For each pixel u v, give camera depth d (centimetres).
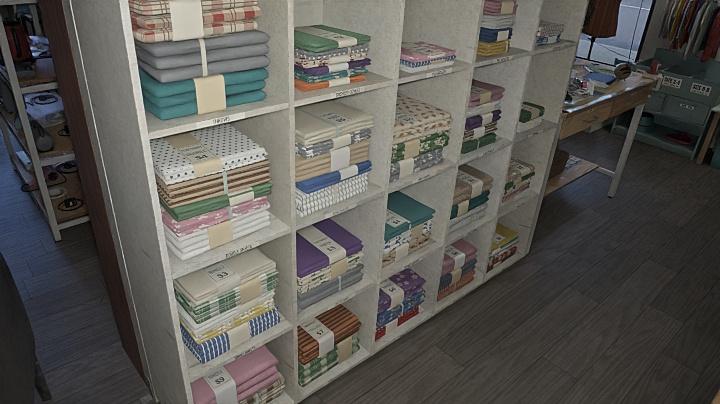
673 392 212.1
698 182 398.5
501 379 215.0
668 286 277.3
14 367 141.7
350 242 184.8
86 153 159.1
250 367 175.7
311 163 154.5
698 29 424.5
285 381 192.8
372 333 209.8
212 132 146.2
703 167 425.6
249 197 141.8
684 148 440.7
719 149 418.2
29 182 313.2
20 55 264.0
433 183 213.2
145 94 120.3
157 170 128.2
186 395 151.9
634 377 218.8
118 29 101.5
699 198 373.9
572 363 224.6
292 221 152.5
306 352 191.1
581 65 340.7
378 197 175.9
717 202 369.6
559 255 299.1
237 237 145.8
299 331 196.1
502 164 231.6
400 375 214.5
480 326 243.1
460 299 259.9
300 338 193.0
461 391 208.5
